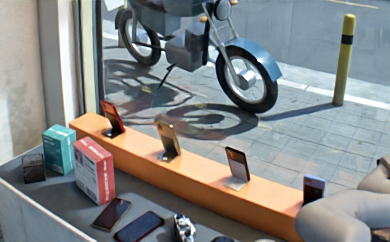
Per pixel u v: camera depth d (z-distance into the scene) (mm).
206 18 3001
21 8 1670
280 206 1269
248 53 3040
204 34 3310
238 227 1305
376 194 808
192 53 3401
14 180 1415
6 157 1685
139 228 1250
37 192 1370
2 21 1593
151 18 3578
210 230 1283
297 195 1327
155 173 1474
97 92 1964
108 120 1730
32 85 1777
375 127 3135
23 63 1717
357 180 2455
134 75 3865
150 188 1473
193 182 1392
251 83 3165
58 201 1340
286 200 1300
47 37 1744
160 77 3871
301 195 1328
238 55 3109
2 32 1600
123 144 1561
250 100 3260
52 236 1298
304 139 2933
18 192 1355
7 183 1393
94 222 1253
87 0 1819
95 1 1913
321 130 3071
